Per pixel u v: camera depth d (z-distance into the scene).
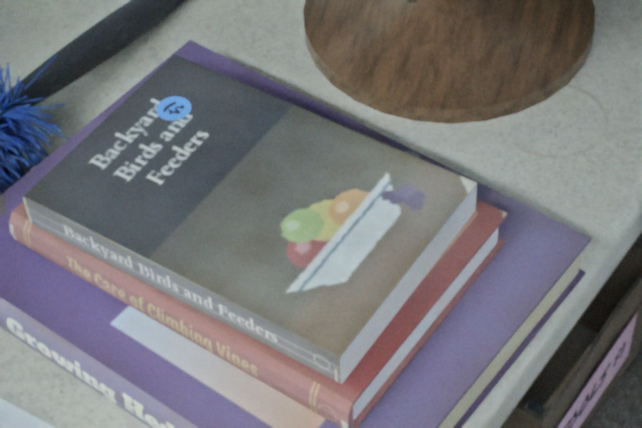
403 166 0.698
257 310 0.639
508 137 0.816
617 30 0.877
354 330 0.628
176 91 0.744
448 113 0.820
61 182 0.701
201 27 0.897
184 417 0.655
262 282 0.650
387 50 0.844
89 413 0.695
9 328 0.717
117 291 0.692
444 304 0.688
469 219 0.700
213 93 0.741
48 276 0.718
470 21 0.848
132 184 0.698
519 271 0.706
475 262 0.701
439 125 0.825
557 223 0.728
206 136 0.719
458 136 0.818
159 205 0.687
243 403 0.659
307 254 0.661
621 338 1.474
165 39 0.891
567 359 1.601
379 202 0.682
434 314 0.681
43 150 0.826
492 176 0.795
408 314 0.660
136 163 0.708
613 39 0.871
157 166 0.706
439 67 0.832
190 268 0.658
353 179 0.693
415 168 0.696
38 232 0.710
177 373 0.672
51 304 0.706
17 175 0.778
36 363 0.718
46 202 0.692
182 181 0.698
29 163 0.819
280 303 0.641
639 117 0.822
